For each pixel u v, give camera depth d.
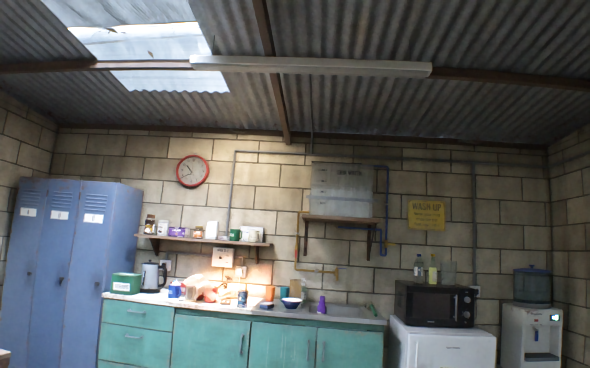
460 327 2.229
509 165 2.752
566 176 2.501
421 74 1.673
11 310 2.391
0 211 2.499
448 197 2.757
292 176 2.874
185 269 2.789
